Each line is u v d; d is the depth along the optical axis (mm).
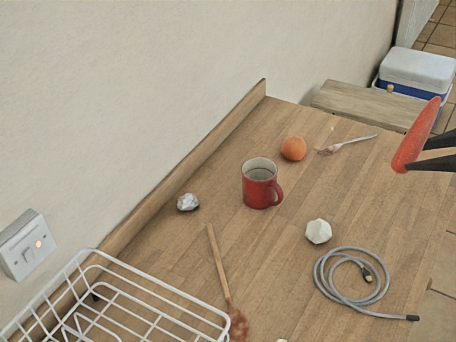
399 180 1151
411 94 2613
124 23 826
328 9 1726
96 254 954
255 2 1220
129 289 959
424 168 849
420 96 2592
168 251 1025
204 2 1019
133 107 925
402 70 2559
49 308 849
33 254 774
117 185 962
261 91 1405
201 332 883
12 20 637
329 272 961
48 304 843
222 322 888
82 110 807
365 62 2509
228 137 1303
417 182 1144
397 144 1249
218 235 1051
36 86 707
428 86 2531
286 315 901
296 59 1610
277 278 962
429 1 3092
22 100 693
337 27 1890
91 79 801
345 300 905
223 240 1040
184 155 1160
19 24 648
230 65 1214
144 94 942
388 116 1684
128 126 931
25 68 680
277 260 995
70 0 710
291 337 868
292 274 968
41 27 681
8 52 648
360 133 1290
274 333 875
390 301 913
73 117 794
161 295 946
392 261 980
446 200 1097
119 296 948
